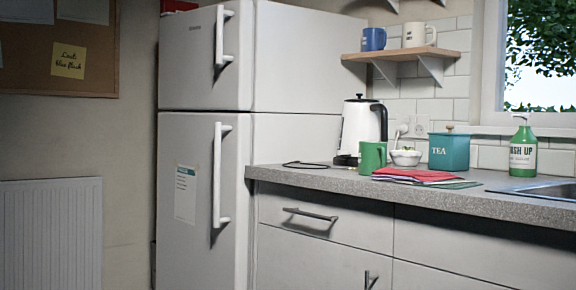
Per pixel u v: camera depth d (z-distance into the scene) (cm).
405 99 206.2
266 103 185.5
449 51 183.0
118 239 242.0
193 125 199.8
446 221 126.8
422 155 200.6
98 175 233.8
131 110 243.0
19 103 213.6
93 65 230.1
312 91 198.6
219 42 176.8
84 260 227.7
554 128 163.6
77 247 225.3
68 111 225.7
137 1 242.4
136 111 244.5
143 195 248.6
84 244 227.4
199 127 196.8
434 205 124.5
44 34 217.1
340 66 207.1
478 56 188.8
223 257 186.3
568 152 162.2
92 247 229.6
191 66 200.4
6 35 208.4
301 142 196.4
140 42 244.2
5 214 207.4
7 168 212.0
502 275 116.7
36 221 214.6
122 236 243.2
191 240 201.7
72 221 223.8
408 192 129.8
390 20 211.6
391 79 206.4
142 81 245.7
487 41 189.2
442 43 193.8
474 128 181.6
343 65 208.1
